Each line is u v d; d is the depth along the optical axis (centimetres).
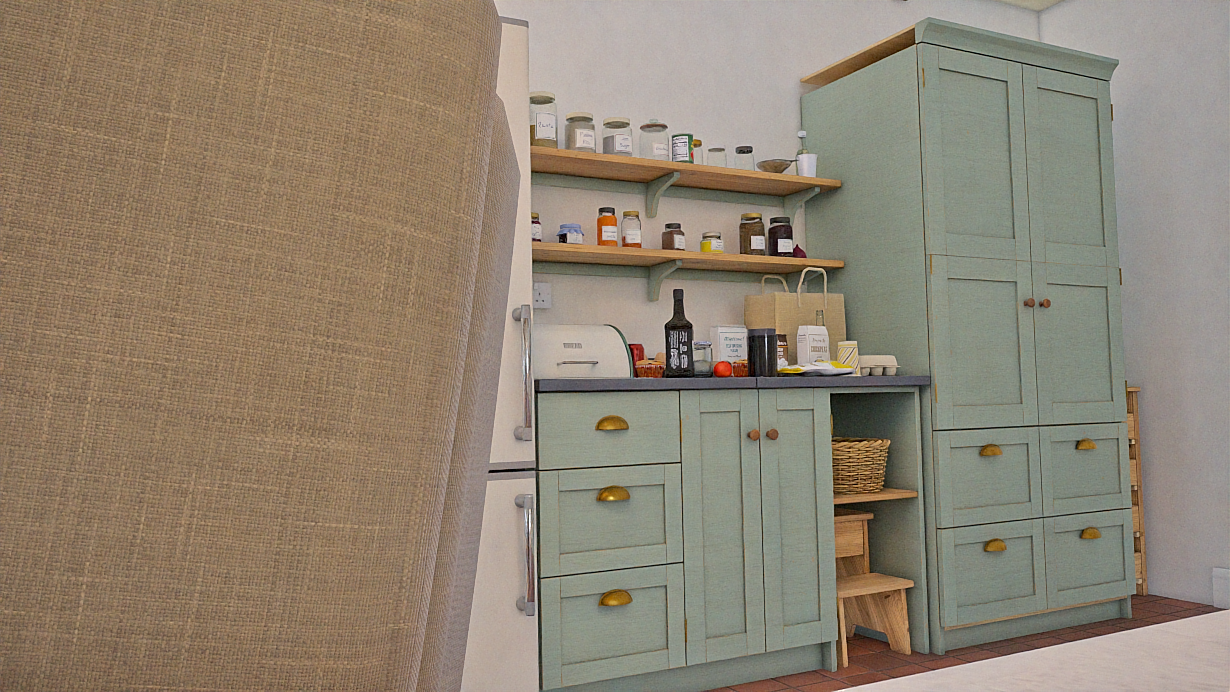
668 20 346.9
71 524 31.2
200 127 33.2
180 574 32.0
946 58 321.2
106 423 31.7
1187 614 354.9
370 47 35.3
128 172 32.4
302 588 33.3
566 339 283.5
